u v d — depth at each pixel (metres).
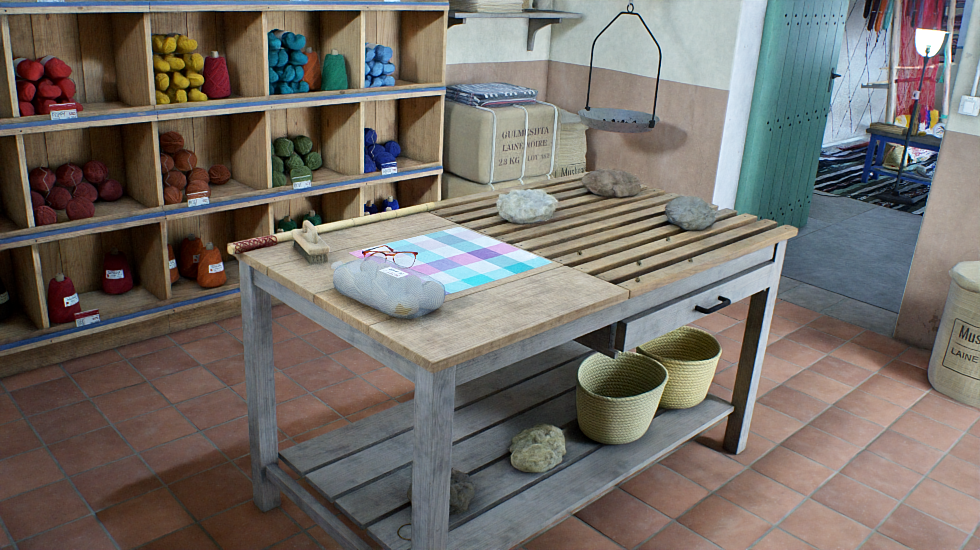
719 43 4.145
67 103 2.831
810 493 2.609
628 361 2.648
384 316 1.741
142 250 3.431
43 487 2.404
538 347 1.825
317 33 3.832
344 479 2.248
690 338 2.863
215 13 3.460
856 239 5.260
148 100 3.054
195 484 2.472
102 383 3.001
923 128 8.016
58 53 3.074
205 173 3.555
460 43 4.477
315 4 3.366
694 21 4.221
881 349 3.678
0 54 2.696
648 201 2.728
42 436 2.654
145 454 2.600
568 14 4.563
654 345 2.849
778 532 2.413
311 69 3.666
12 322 3.116
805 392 3.253
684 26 4.270
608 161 4.828
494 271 2.028
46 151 3.158
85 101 3.197
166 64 3.088
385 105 4.234
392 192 4.441
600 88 4.759
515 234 2.315
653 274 2.075
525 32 4.794
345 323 1.817
